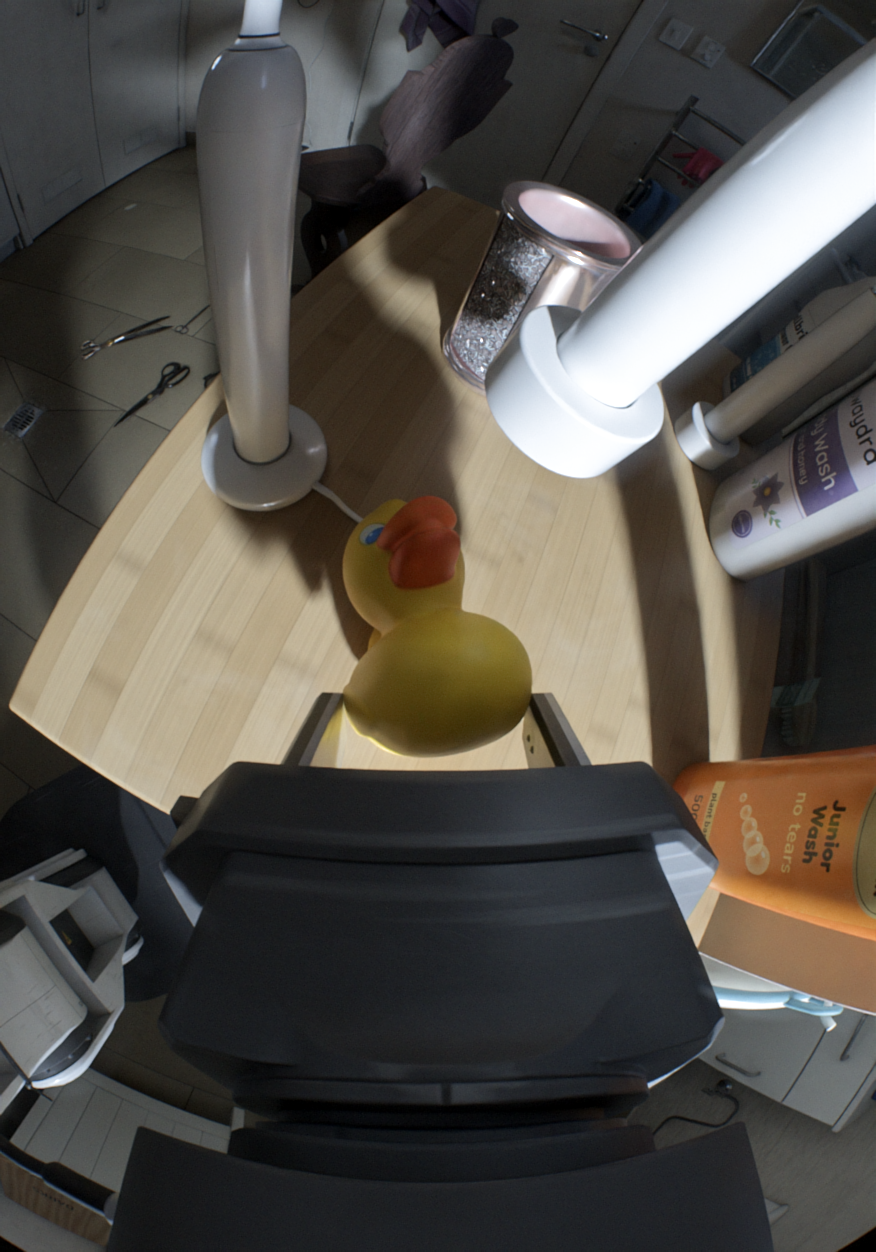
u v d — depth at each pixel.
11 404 0.925
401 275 0.285
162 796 0.173
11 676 0.786
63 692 0.171
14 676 0.789
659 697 0.244
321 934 0.058
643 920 0.058
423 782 0.091
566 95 0.927
